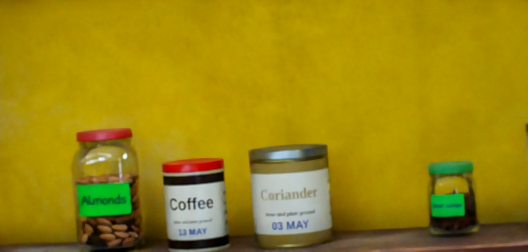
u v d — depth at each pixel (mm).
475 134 2101
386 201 2134
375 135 2131
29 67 2233
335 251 1945
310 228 2010
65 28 2217
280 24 2148
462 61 2097
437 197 1991
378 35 2119
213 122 2179
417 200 2125
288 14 2144
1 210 2260
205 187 2028
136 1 2191
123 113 2207
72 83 2221
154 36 2189
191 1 2173
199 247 2029
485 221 2107
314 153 2012
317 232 2016
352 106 2135
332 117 2142
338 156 2144
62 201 2237
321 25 2136
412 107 2117
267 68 2157
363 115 2132
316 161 2015
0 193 2258
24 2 2228
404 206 2129
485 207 2105
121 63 2202
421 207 2124
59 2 2216
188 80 2183
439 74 2105
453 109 2105
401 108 2120
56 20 2219
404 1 2108
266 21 2152
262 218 2024
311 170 2010
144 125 2202
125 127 2208
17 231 2256
